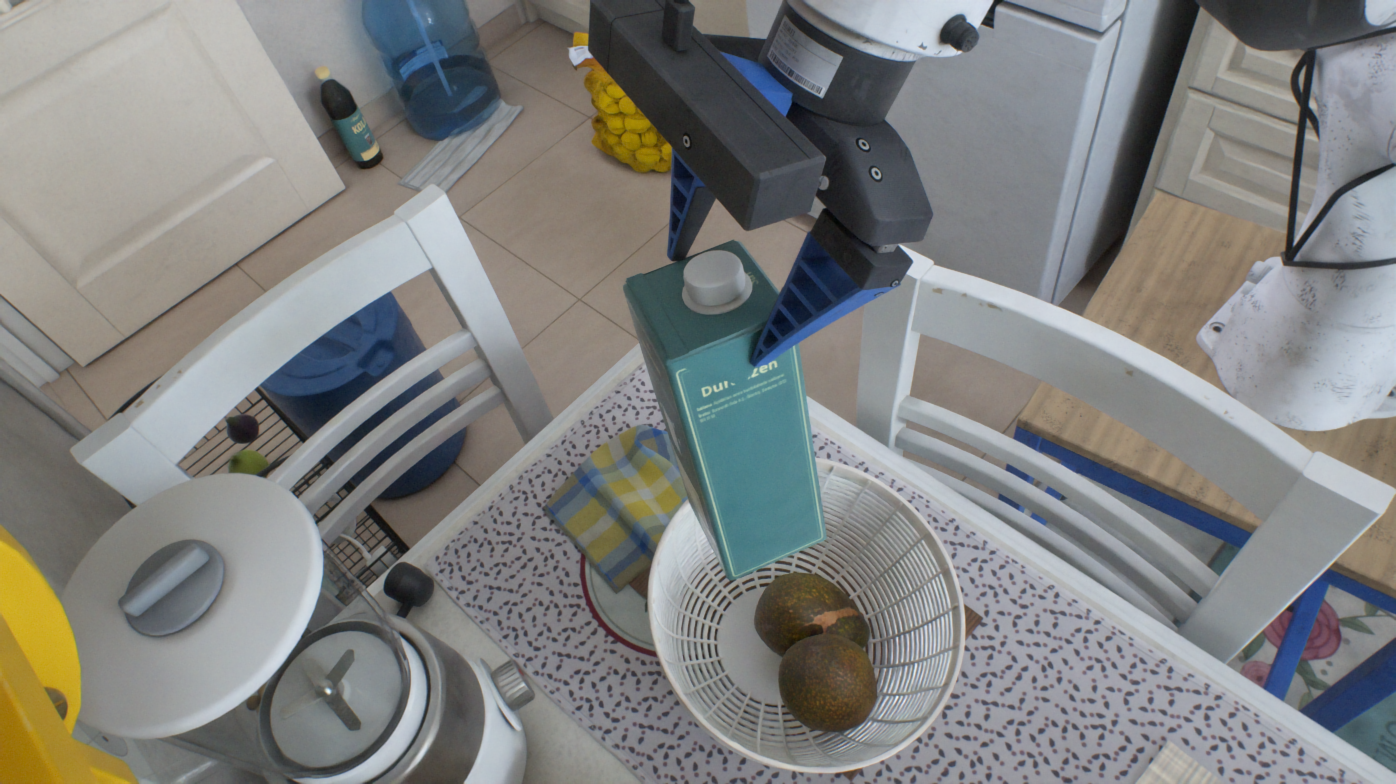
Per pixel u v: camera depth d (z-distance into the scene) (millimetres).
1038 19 1351
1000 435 913
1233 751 720
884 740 694
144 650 473
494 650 863
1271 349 872
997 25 1402
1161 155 1564
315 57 2403
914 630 766
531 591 891
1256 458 697
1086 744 739
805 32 354
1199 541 1577
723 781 764
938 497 887
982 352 843
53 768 225
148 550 509
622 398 1009
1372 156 713
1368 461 870
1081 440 928
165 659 469
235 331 922
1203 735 730
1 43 1779
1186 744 728
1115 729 742
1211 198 1530
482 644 868
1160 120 1735
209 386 919
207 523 514
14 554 303
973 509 886
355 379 1590
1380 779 700
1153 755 727
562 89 2605
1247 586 757
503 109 2581
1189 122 1467
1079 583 827
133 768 602
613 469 946
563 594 885
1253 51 1325
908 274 832
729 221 2201
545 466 972
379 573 1419
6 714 235
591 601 876
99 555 516
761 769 765
